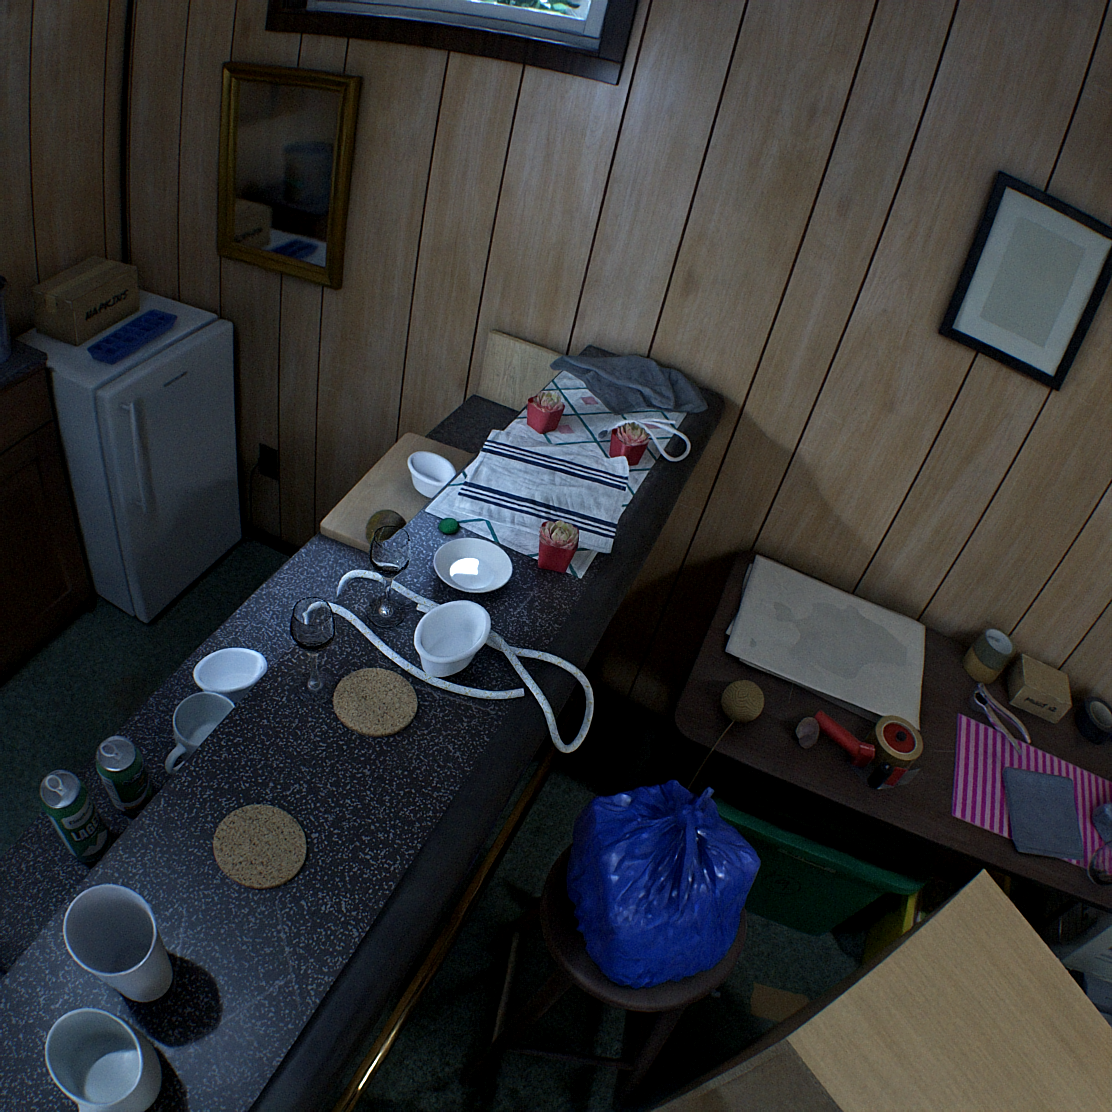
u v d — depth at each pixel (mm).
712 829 1056
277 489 2440
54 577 1996
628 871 1001
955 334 1372
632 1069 1329
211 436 2166
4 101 1416
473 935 1776
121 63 1701
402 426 2093
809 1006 1228
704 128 1365
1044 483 1467
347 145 1634
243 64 1584
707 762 1795
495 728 946
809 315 1504
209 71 1660
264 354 2142
